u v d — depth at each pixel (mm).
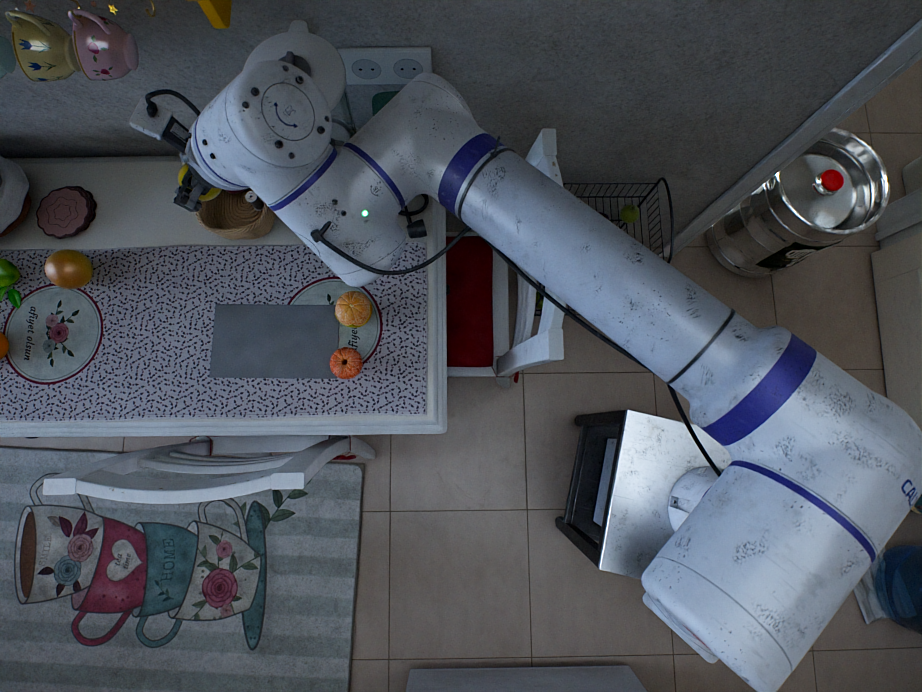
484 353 1326
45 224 1082
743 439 479
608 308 522
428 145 578
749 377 462
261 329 1057
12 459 1739
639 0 757
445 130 575
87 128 1060
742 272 1828
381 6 764
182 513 1713
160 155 1171
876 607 1670
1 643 1640
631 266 512
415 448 1757
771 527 428
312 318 1061
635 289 507
